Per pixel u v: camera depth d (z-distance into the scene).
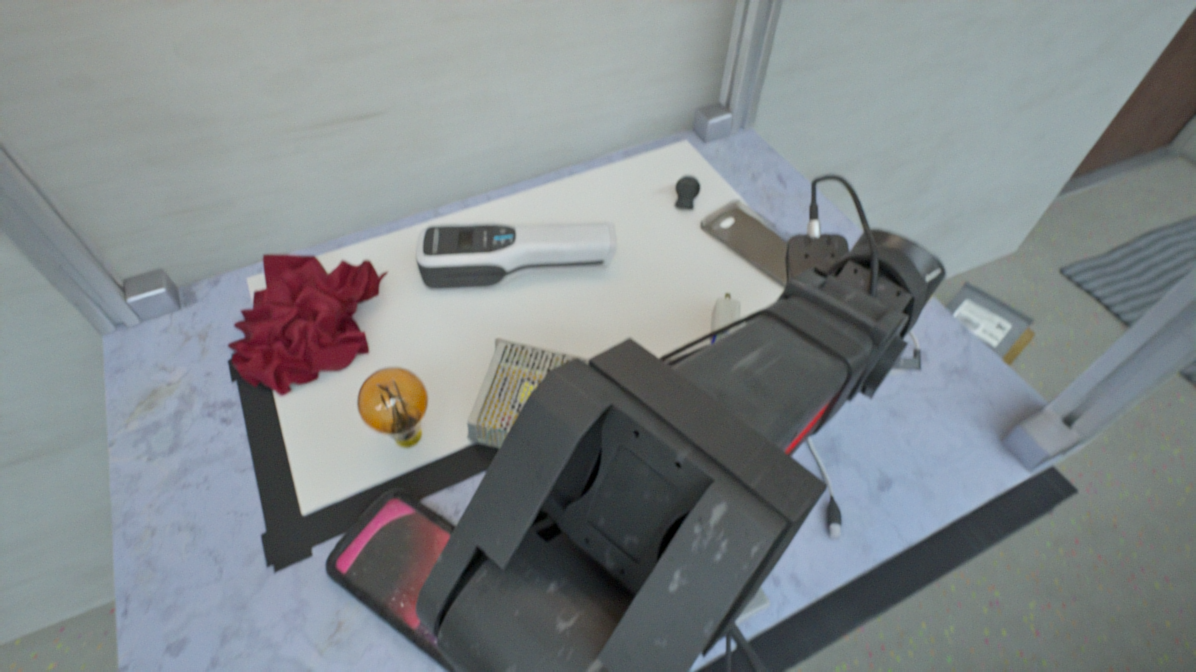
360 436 0.634
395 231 0.812
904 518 0.588
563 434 0.205
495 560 0.214
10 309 0.758
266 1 0.637
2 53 0.582
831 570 0.560
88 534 1.104
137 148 0.687
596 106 0.891
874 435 0.640
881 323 0.350
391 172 0.834
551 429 0.207
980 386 0.676
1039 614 1.271
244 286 0.755
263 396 0.663
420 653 0.518
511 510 0.212
